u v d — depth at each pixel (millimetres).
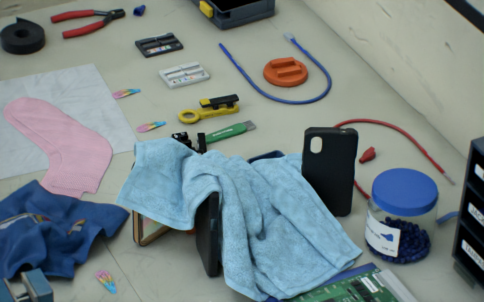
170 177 1794
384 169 2017
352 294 1790
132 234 1883
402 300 1773
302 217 1851
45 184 1963
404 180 1831
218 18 2305
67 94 2149
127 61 2232
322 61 2248
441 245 1882
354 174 1878
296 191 1870
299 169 1893
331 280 1816
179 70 2192
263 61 2243
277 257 1809
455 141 2062
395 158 2040
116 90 2163
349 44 2291
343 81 2202
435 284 1818
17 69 2204
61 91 2154
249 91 2172
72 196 1943
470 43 1953
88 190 1953
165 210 1790
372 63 2235
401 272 1835
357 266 1843
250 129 2086
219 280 1813
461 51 1980
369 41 2225
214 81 2192
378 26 2184
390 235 1815
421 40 2074
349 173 1875
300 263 1829
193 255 1851
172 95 2157
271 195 1883
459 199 1965
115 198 1945
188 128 2087
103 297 1780
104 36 2291
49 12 2348
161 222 1789
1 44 2251
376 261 1852
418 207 1787
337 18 2305
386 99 2164
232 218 1741
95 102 2133
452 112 2048
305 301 1775
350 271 1831
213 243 1773
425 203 1793
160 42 2257
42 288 1678
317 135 1835
